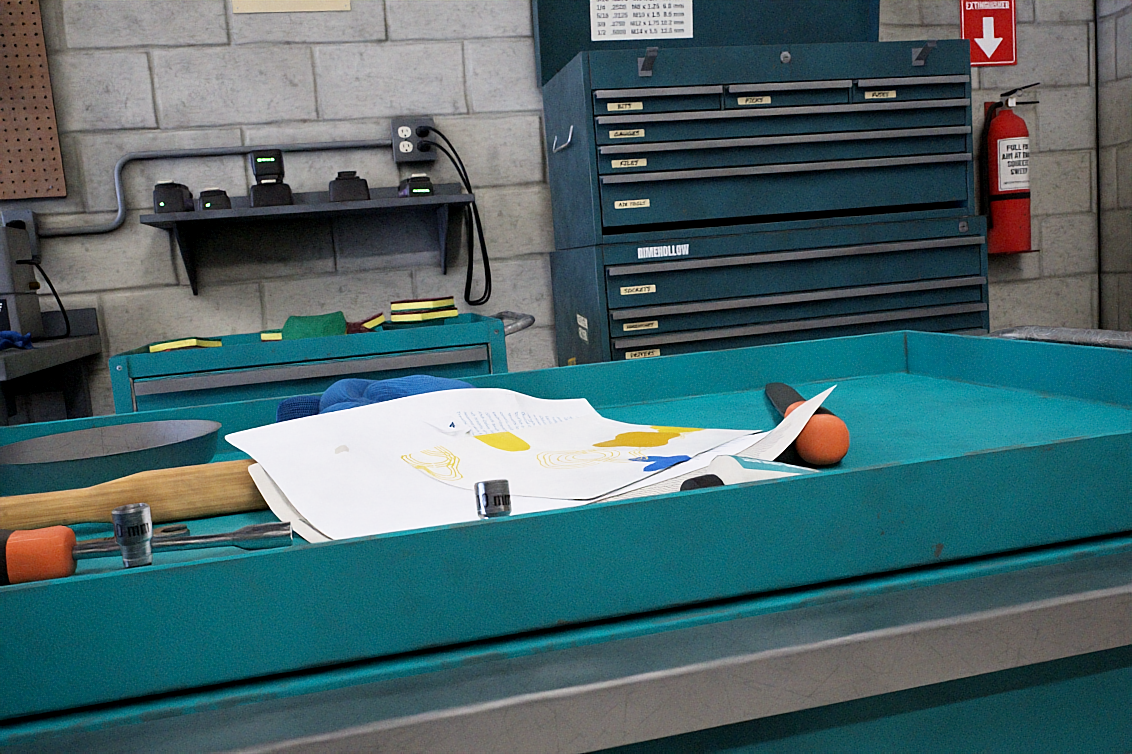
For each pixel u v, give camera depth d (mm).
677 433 700
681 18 2792
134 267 2567
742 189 2391
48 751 314
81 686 326
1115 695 425
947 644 362
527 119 2769
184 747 309
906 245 2449
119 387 1878
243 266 2630
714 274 2365
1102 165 3205
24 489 606
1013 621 368
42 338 2461
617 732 334
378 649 348
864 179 2465
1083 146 3204
